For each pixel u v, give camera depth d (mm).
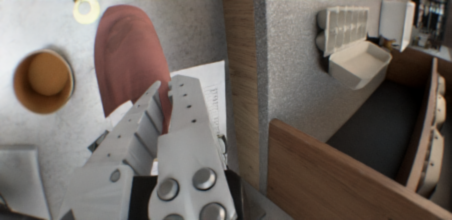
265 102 400
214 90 376
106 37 171
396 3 607
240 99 464
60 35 185
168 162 55
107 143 79
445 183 447
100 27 189
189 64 323
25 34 155
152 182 60
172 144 60
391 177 527
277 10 316
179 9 274
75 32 197
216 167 52
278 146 423
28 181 194
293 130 385
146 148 90
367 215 293
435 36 11256
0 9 121
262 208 535
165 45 284
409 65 956
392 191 241
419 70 914
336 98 624
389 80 1104
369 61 519
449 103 811
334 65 402
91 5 193
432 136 417
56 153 229
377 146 650
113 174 60
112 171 60
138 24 161
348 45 476
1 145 168
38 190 208
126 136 81
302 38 388
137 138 84
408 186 248
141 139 86
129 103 282
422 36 9169
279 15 323
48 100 188
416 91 965
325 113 605
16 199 184
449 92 793
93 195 55
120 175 59
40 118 200
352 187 303
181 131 62
